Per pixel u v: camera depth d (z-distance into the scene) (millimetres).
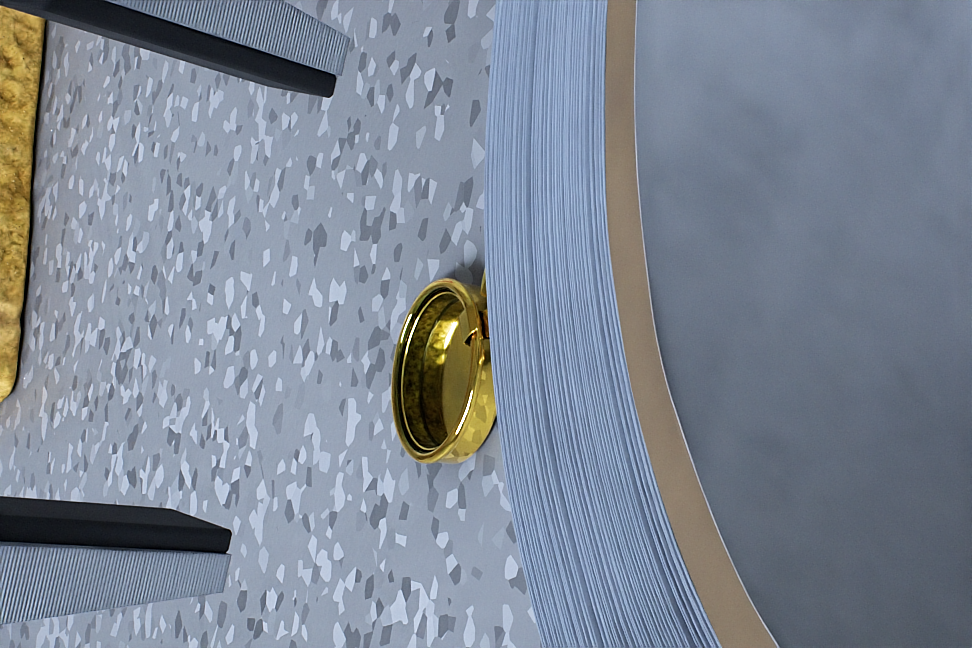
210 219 284
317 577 241
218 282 279
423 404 221
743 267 105
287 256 260
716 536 95
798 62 111
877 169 112
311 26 180
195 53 171
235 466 266
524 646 199
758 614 91
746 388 101
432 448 213
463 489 214
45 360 339
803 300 106
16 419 349
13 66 358
